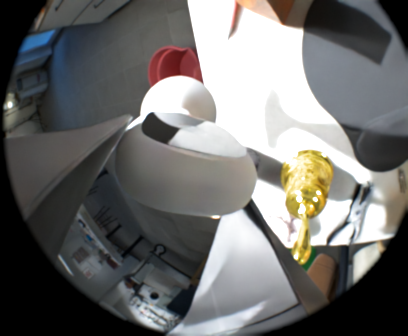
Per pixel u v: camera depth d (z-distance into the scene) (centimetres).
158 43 128.3
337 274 39.9
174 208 5.9
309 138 19.9
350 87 15.2
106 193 281.0
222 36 19.8
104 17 125.8
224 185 6.1
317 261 40.0
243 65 20.2
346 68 14.8
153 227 246.1
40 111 371.2
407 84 11.1
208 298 5.9
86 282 279.6
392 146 13.6
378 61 12.5
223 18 18.8
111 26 141.8
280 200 24.6
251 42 18.7
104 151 5.7
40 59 214.3
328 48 14.9
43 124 388.9
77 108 223.4
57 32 187.6
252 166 7.4
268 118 21.2
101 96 183.1
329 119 18.0
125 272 342.6
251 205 8.1
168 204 5.8
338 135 18.1
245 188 6.6
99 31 151.1
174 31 119.3
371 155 15.5
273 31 17.2
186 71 127.0
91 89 188.9
